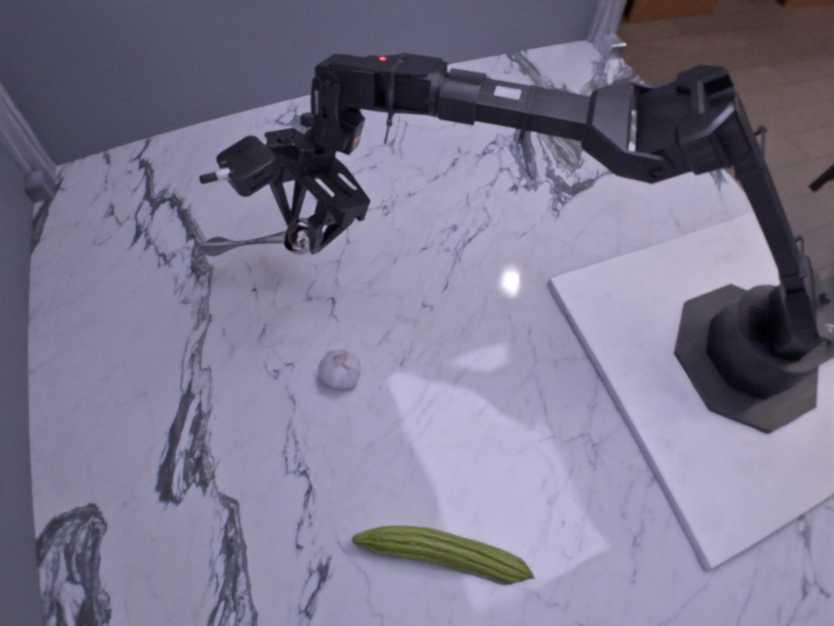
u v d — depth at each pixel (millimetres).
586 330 676
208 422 623
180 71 798
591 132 423
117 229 772
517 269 742
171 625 508
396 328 692
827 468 580
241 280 727
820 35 2472
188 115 871
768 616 512
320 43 851
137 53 744
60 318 692
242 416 628
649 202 811
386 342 681
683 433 606
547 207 801
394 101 474
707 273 725
